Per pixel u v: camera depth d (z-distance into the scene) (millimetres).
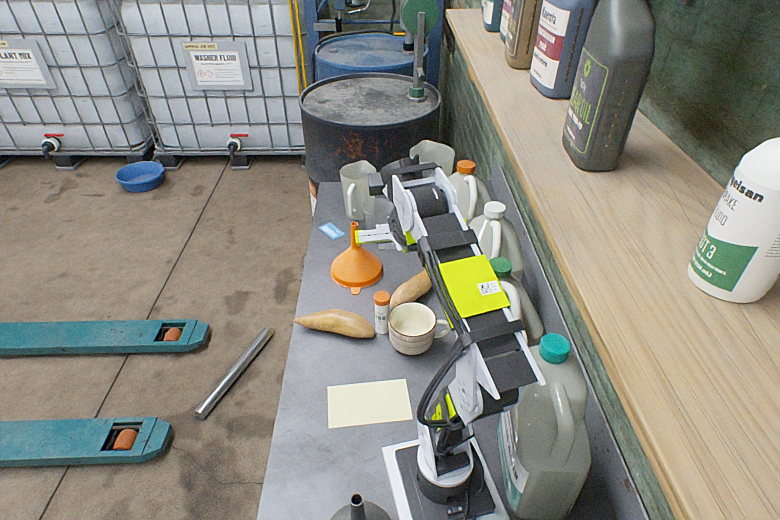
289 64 3228
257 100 3361
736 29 607
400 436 968
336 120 1856
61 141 3537
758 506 314
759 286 439
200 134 3508
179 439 1936
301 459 932
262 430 1962
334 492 883
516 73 964
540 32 852
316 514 854
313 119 1854
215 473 1827
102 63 3235
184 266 2772
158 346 2216
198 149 3554
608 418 945
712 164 647
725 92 624
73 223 3111
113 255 2854
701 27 670
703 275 460
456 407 637
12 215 3182
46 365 2230
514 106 832
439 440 693
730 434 353
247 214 3188
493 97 866
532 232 1405
